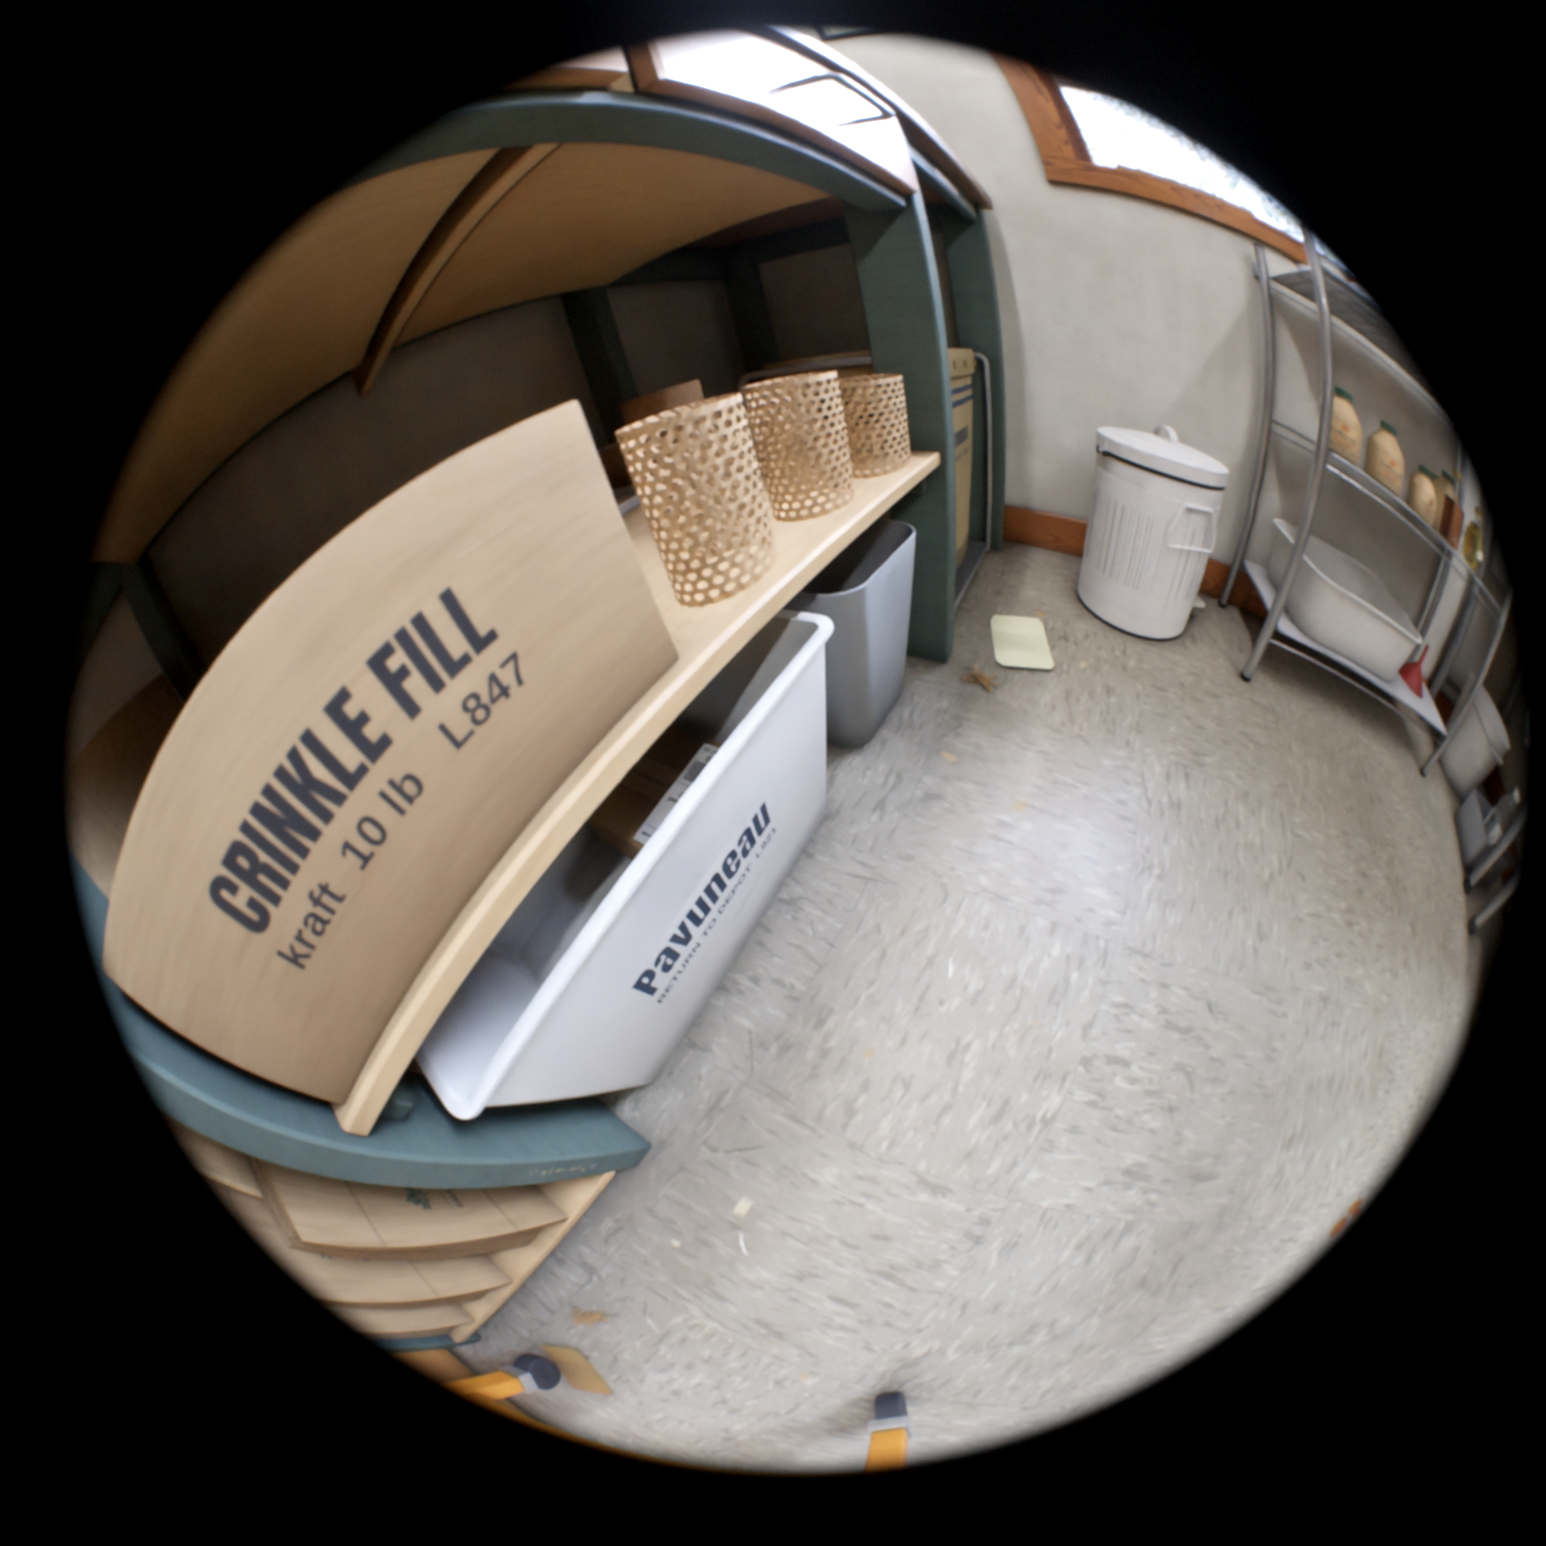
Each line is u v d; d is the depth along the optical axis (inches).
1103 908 16.85
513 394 20.56
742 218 10.56
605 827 19.95
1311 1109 5.45
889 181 6.69
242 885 2.58
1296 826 15.37
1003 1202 9.75
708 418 8.07
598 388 23.66
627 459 8.32
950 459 18.97
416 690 4.95
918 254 10.62
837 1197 11.32
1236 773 18.87
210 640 8.83
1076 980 15.18
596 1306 6.98
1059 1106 11.91
